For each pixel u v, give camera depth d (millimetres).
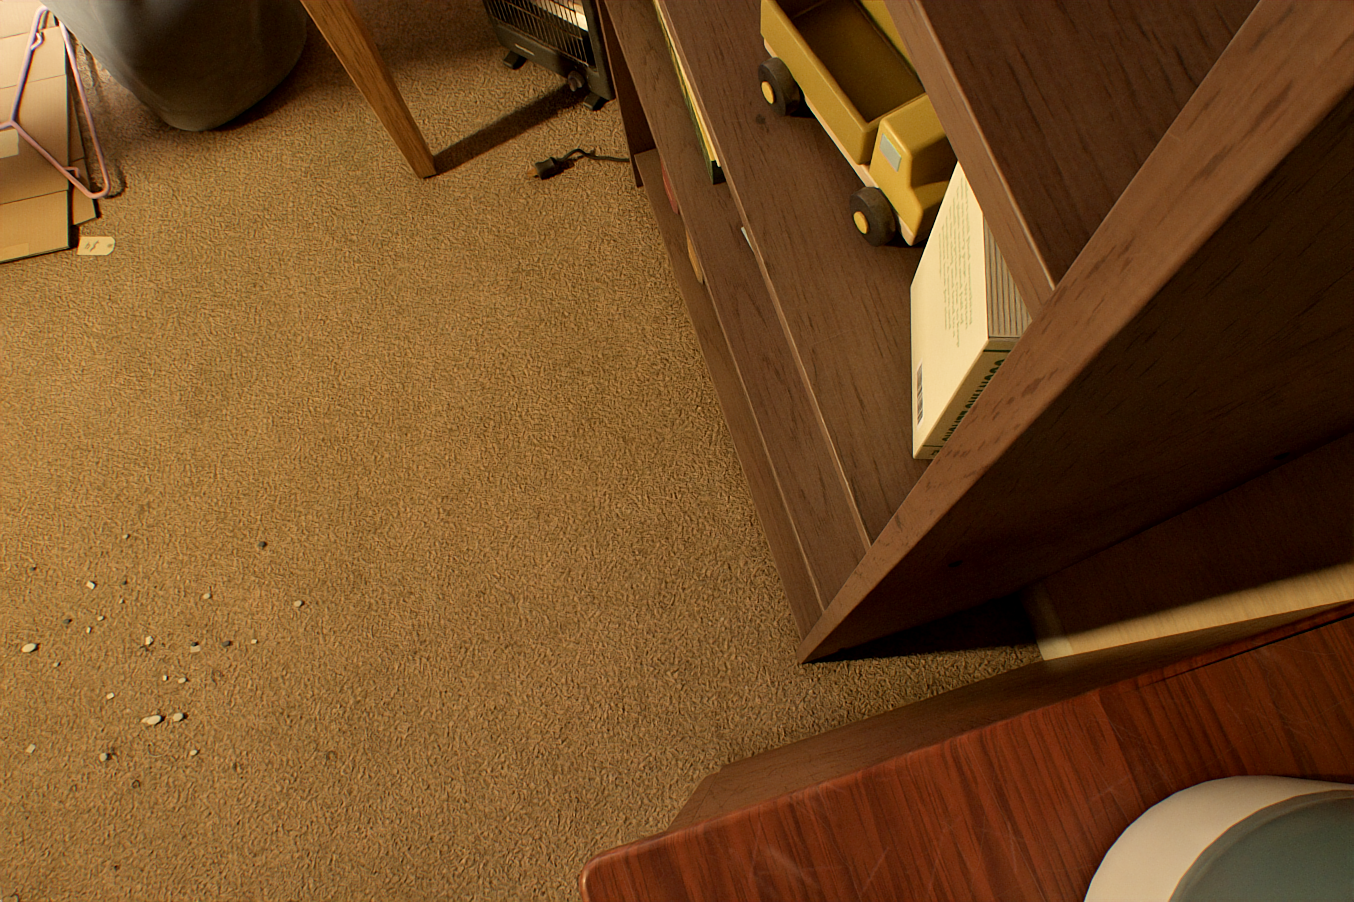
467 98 1526
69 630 1329
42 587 1348
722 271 941
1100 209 214
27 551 1365
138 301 1464
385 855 1220
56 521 1374
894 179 526
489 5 1418
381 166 1501
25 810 1265
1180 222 147
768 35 575
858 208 558
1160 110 220
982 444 271
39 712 1300
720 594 1283
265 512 1357
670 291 1409
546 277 1429
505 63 1524
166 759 1271
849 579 597
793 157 597
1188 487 548
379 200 1485
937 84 236
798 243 580
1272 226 146
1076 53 225
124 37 1310
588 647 1275
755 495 1225
